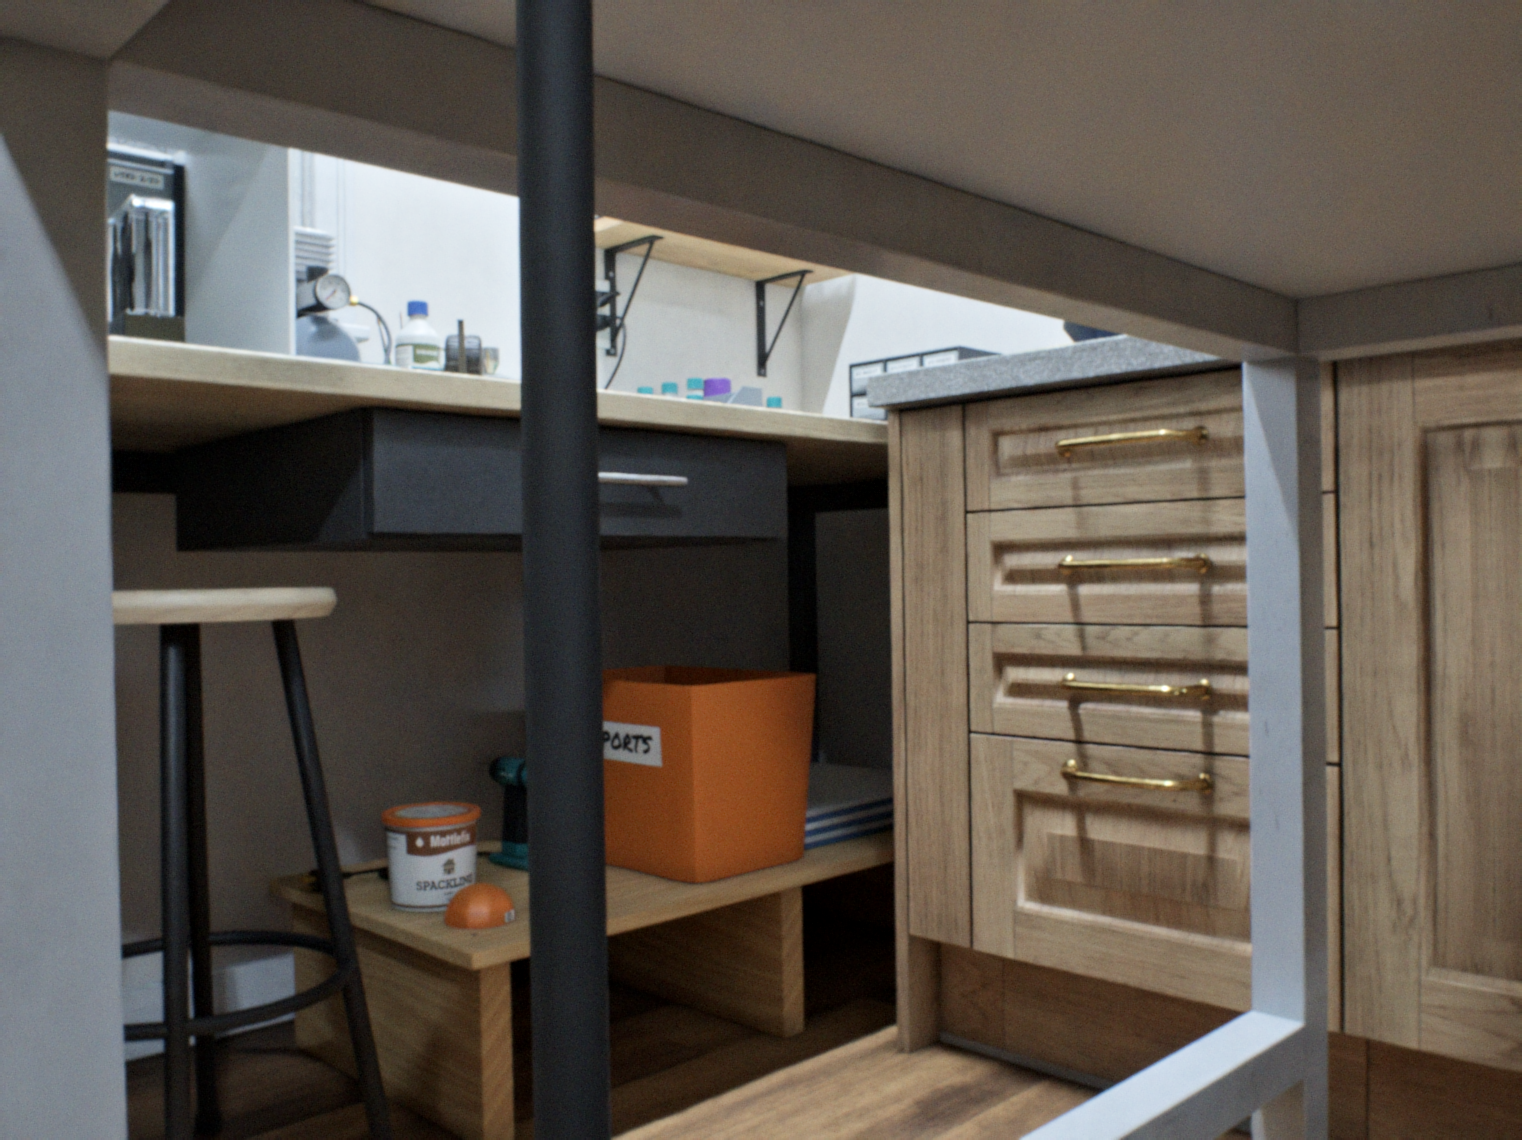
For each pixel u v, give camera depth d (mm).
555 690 88
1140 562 1332
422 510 1238
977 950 1536
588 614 90
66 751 413
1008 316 2178
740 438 1554
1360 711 1217
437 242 1954
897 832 1621
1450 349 1156
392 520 1216
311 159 1809
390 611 1893
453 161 536
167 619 1110
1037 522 1471
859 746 2425
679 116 598
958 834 1554
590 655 90
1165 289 912
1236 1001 1307
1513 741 1124
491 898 1435
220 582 1716
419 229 1933
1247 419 1095
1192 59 558
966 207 750
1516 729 1122
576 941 89
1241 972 1303
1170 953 1359
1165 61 560
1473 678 1147
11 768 402
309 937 1366
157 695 1656
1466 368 1147
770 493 1574
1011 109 618
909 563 1603
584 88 90
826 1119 1422
